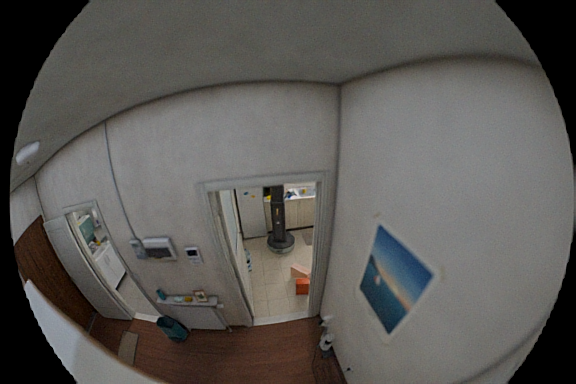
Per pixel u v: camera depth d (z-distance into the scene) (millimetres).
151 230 1179
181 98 874
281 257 3391
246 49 468
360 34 338
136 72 355
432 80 387
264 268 3108
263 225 3876
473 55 176
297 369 1421
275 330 1964
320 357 1563
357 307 1118
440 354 330
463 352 224
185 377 1069
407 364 494
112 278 1899
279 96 1020
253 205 3632
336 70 743
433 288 484
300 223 4134
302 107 1080
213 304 1517
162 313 1625
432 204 518
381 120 740
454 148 388
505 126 176
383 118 722
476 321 238
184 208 1181
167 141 963
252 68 698
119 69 264
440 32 176
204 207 1198
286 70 771
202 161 1083
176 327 1526
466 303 310
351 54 509
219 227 1356
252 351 1641
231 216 1979
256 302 2406
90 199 888
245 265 2483
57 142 371
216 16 229
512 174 185
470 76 231
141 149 923
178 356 1331
